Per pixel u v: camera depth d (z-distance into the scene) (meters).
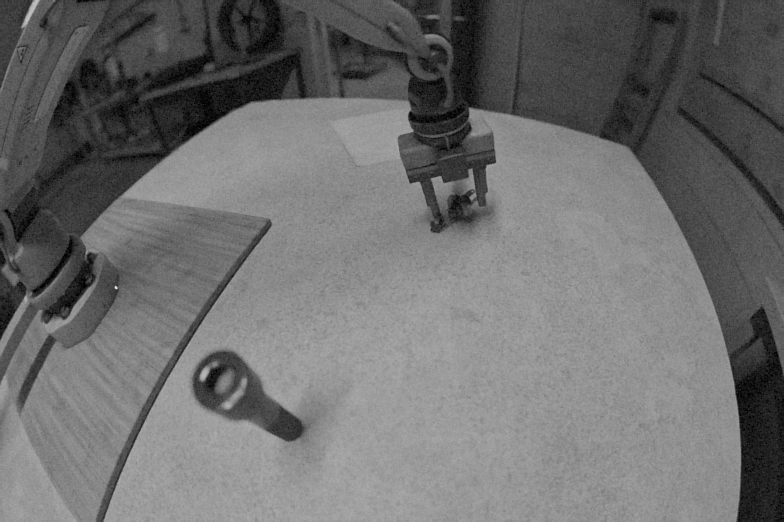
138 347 0.285
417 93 0.277
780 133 0.257
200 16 1.753
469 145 0.318
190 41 1.965
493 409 0.257
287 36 1.867
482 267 0.376
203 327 0.325
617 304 0.325
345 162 0.566
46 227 0.228
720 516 0.098
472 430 0.245
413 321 0.328
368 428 0.251
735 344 0.311
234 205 0.491
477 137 0.310
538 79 1.657
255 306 0.346
